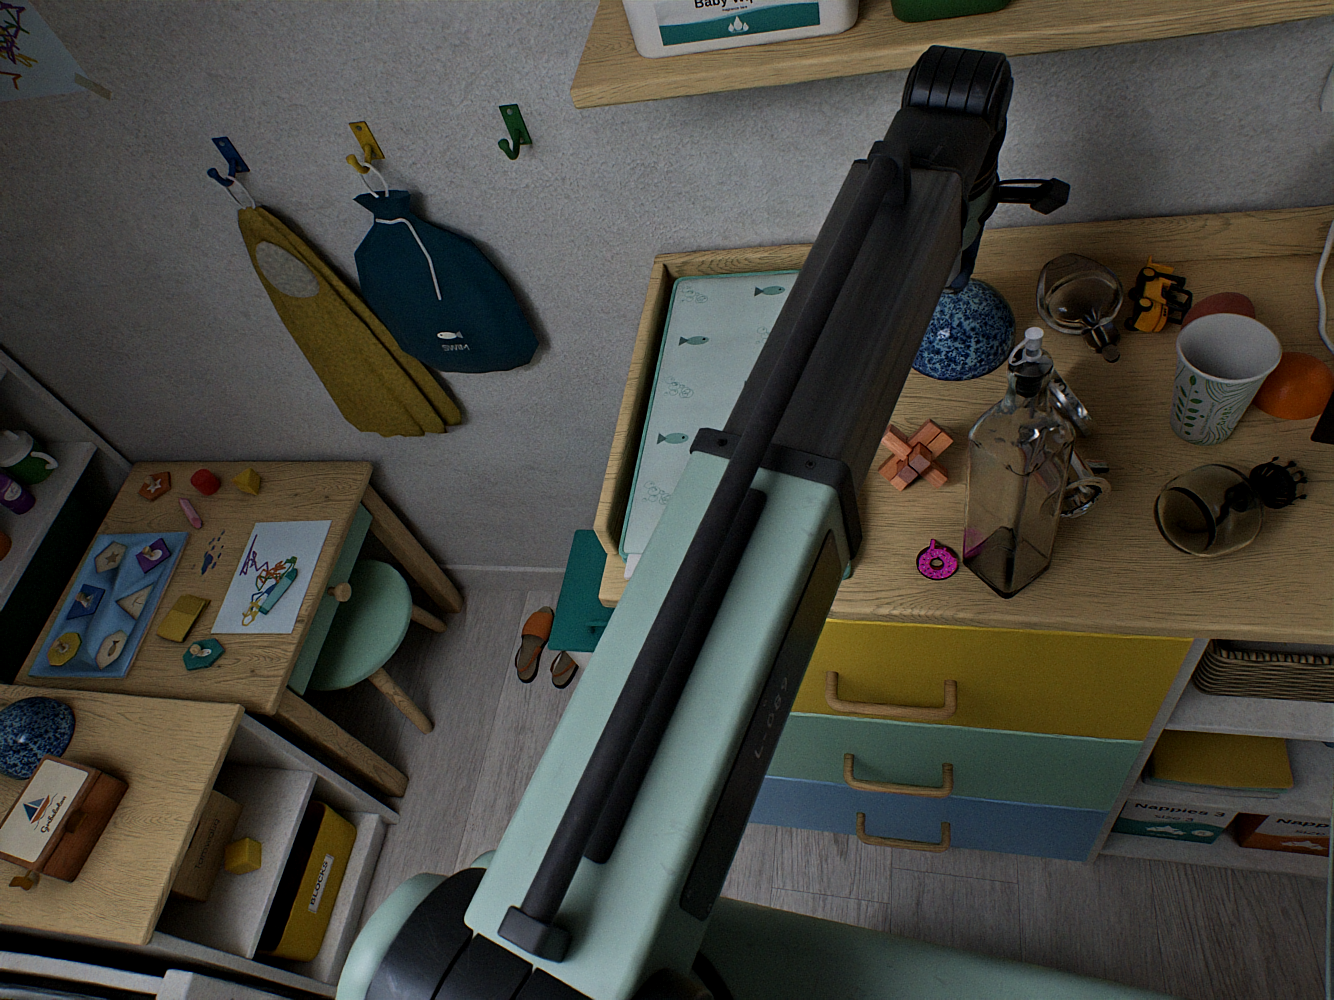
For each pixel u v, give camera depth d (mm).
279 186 1214
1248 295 995
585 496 1714
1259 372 860
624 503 1012
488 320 1282
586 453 1596
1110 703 972
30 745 1384
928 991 516
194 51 1067
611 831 423
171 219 1298
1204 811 1312
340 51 1034
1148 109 933
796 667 496
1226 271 1019
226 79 1091
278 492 1708
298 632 1520
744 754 449
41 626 1926
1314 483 863
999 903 1514
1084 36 714
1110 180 1005
